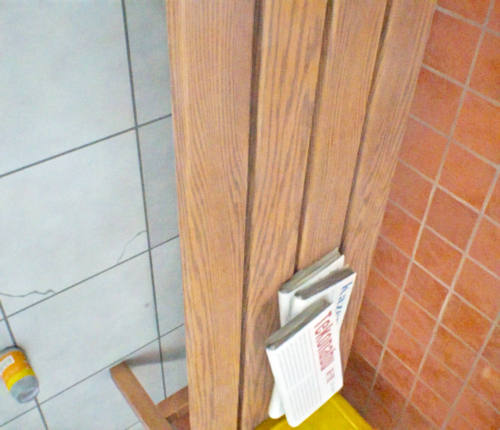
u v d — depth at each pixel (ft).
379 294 3.353
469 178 2.526
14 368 3.599
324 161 2.282
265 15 1.697
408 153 2.754
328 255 2.695
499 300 2.656
